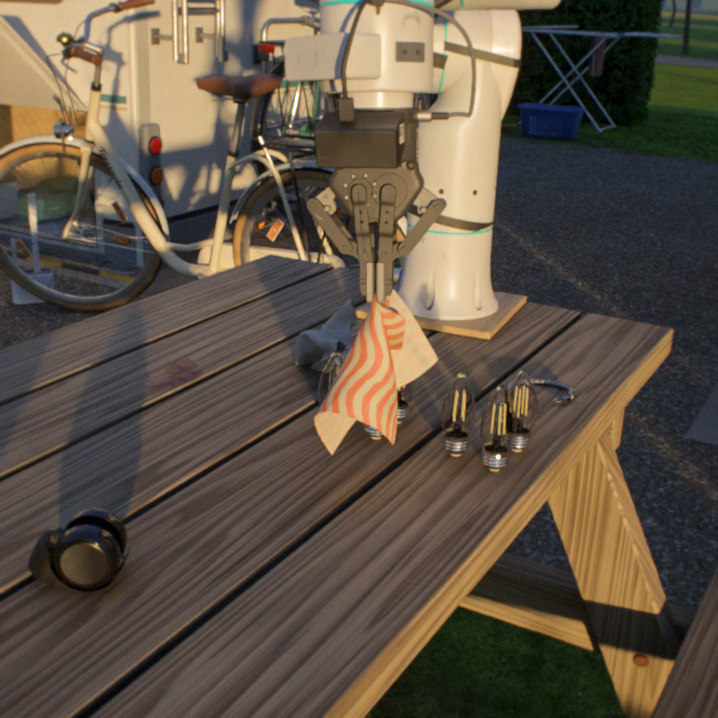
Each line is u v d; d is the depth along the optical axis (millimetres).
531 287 4343
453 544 854
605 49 9554
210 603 761
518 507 930
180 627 731
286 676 682
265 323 1397
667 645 1303
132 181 3450
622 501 1286
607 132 9543
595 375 1251
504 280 4432
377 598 774
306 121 5294
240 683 673
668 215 5930
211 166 4753
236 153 3089
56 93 4182
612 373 1259
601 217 5796
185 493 924
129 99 4222
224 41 4387
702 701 1126
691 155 8262
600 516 1297
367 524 881
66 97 4227
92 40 4229
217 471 968
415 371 979
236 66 4763
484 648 1932
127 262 4500
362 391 883
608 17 9830
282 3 4983
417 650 769
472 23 1300
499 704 1779
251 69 4871
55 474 949
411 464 996
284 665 693
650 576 1304
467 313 1414
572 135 8858
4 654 693
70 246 4643
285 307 1470
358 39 791
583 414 1132
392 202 870
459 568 821
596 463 1278
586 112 9353
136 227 4403
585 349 1342
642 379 1317
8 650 697
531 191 6481
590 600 1341
